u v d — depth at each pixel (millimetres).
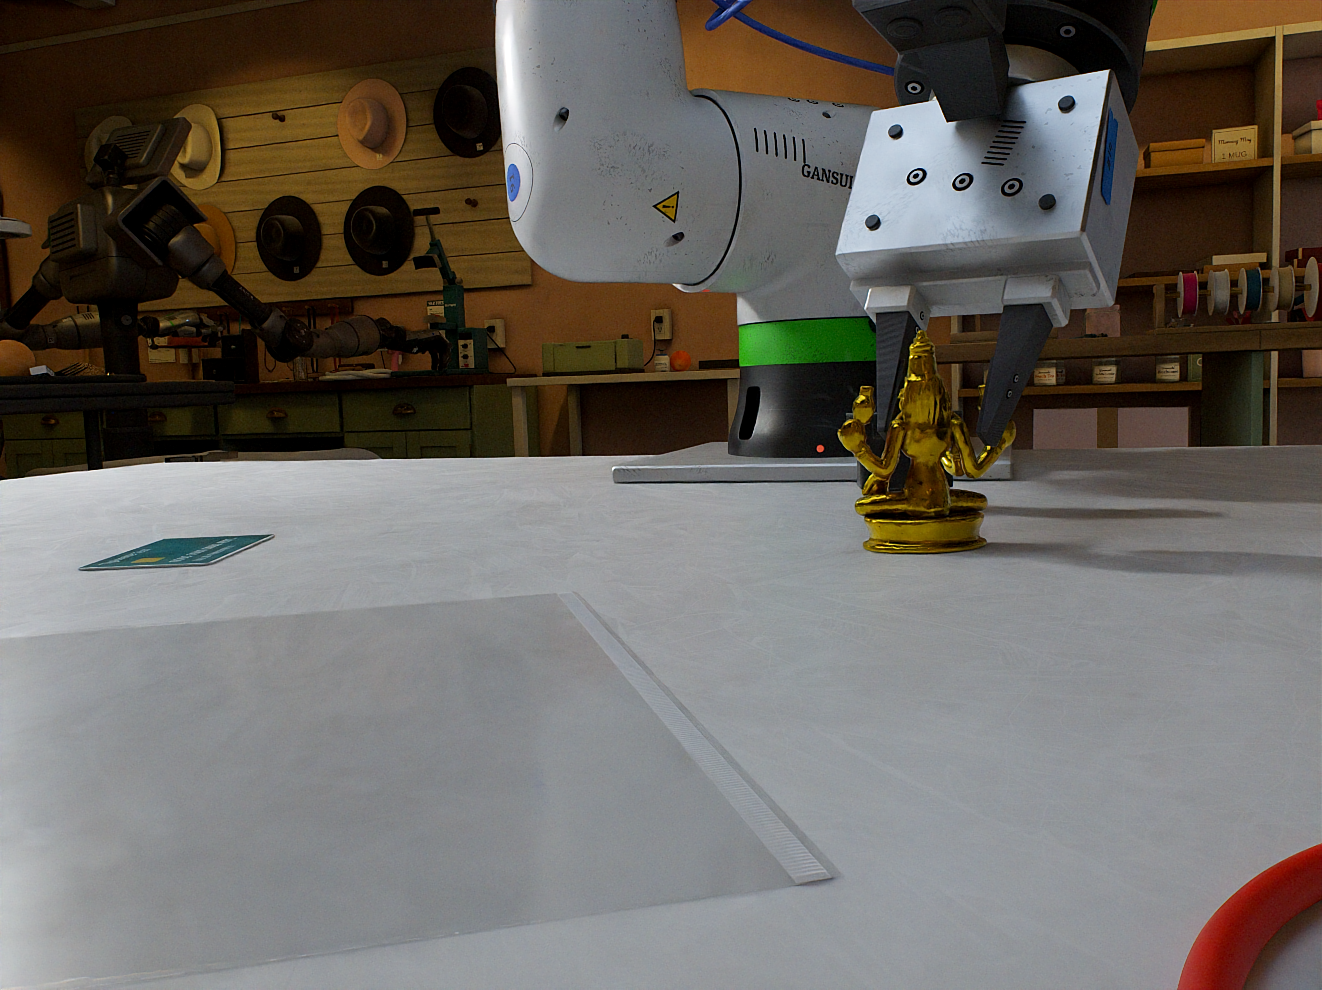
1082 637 275
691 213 691
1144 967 124
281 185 5007
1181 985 112
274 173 5012
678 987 123
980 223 414
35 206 5506
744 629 297
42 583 417
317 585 390
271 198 5031
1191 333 2000
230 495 761
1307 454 770
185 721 232
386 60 4796
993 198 415
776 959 128
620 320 4568
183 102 5133
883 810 171
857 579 364
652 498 640
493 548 464
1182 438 2131
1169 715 212
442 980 126
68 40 5329
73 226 3321
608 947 132
